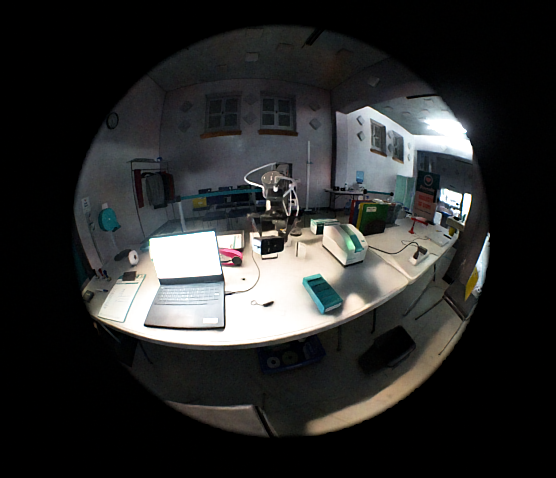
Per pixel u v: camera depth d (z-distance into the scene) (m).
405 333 0.524
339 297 0.412
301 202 4.207
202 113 2.520
